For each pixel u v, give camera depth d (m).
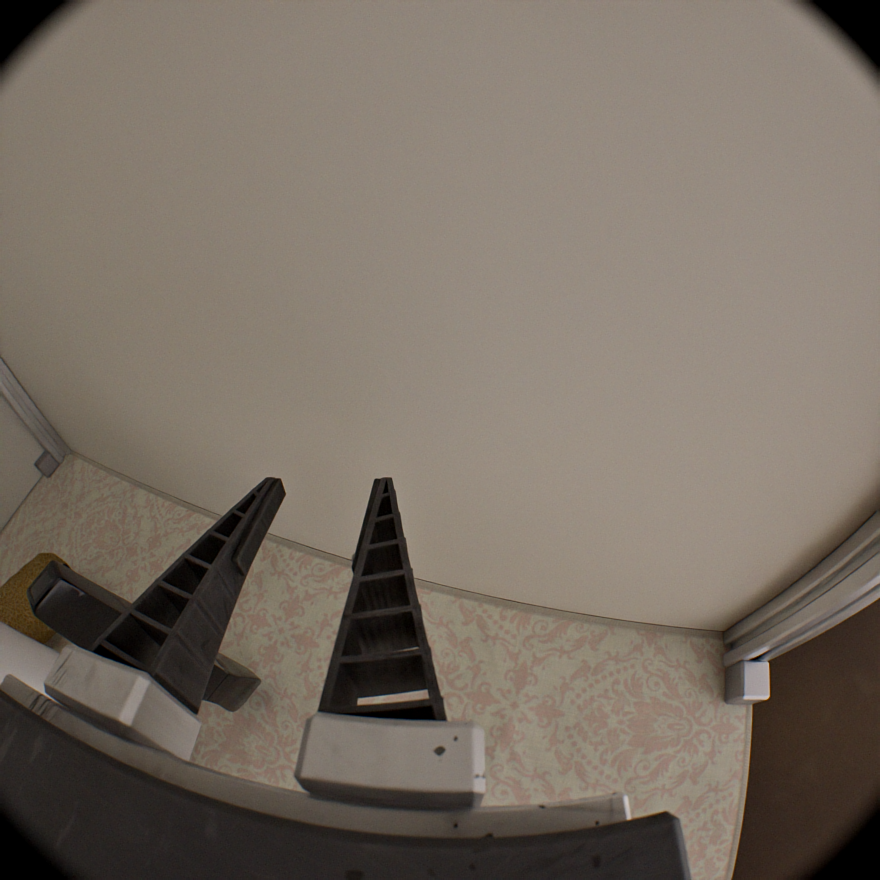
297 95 0.055
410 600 0.069
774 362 0.065
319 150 0.063
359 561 0.079
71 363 0.163
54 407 0.232
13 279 0.124
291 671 0.172
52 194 0.081
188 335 0.116
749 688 0.125
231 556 0.083
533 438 0.105
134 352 0.134
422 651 0.059
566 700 0.154
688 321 0.067
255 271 0.090
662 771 0.122
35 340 0.162
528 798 0.125
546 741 0.142
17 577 0.151
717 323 0.065
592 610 0.176
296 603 0.198
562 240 0.065
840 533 0.089
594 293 0.071
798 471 0.081
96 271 0.104
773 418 0.074
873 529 0.076
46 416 0.263
